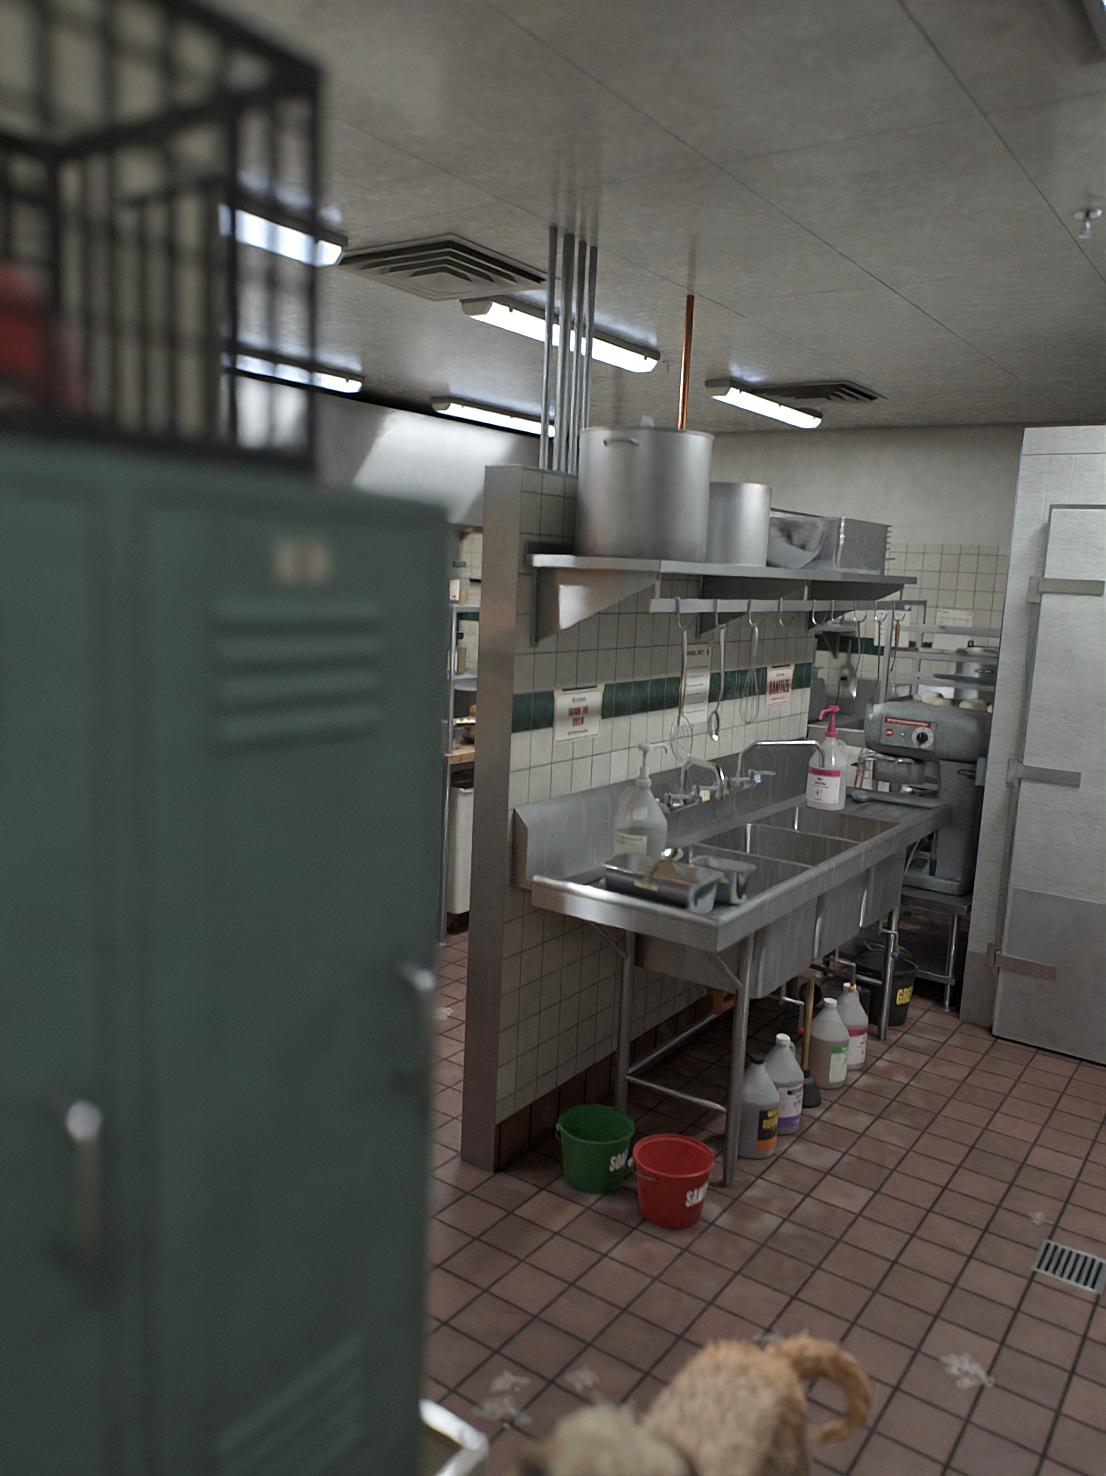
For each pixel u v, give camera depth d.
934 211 2.880
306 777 0.804
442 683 0.914
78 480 0.632
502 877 3.109
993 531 6.593
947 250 3.208
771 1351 1.830
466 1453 1.905
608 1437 1.201
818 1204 3.166
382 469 6.490
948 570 6.764
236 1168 0.797
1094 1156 3.513
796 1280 2.819
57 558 0.627
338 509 0.796
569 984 3.463
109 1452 0.738
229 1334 0.813
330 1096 0.868
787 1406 1.713
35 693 0.627
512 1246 2.903
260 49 0.714
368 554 0.826
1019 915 4.290
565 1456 1.197
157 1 0.652
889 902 4.062
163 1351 0.764
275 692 0.765
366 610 0.828
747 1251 2.930
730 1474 1.547
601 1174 3.149
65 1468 0.711
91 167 1.010
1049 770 4.168
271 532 0.749
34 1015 0.652
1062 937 4.209
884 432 6.898
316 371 0.786
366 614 0.827
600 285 3.782
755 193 2.807
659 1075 3.929
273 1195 0.831
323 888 0.832
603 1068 3.709
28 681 0.622
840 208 2.890
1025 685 4.289
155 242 0.673
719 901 3.074
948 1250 2.978
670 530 2.887
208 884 0.744
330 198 3.004
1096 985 4.158
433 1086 0.974
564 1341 2.557
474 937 3.191
